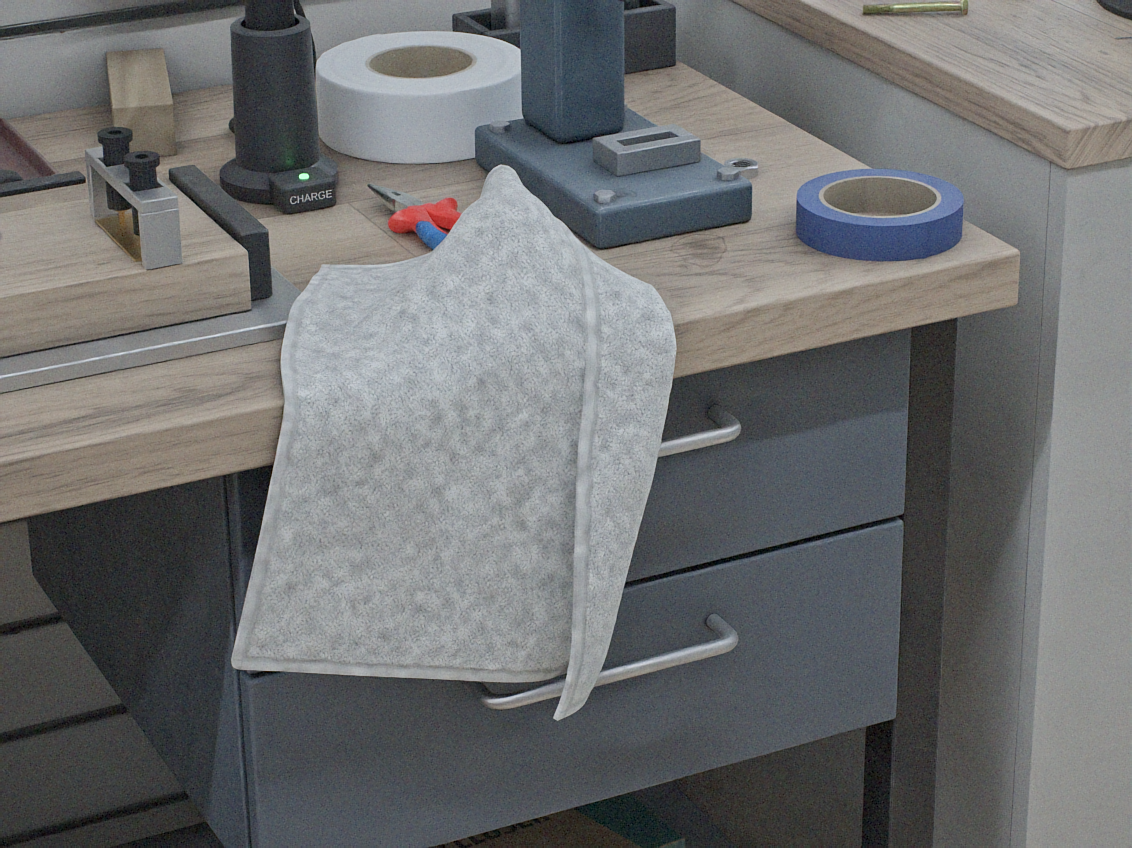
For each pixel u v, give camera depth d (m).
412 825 1.889
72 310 1.737
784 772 2.532
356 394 1.707
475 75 2.090
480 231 1.778
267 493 1.746
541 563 1.805
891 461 1.958
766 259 1.892
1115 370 2.046
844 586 1.980
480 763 1.896
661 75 2.258
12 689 2.373
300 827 1.850
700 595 1.926
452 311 1.751
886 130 2.163
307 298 1.798
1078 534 2.089
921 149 2.123
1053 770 2.167
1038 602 2.100
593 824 2.248
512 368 1.750
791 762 2.516
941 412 1.975
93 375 1.733
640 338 1.780
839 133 2.227
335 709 1.828
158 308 1.762
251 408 1.686
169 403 1.693
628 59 2.256
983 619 2.175
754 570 1.939
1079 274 1.998
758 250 1.907
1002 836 2.212
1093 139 1.953
